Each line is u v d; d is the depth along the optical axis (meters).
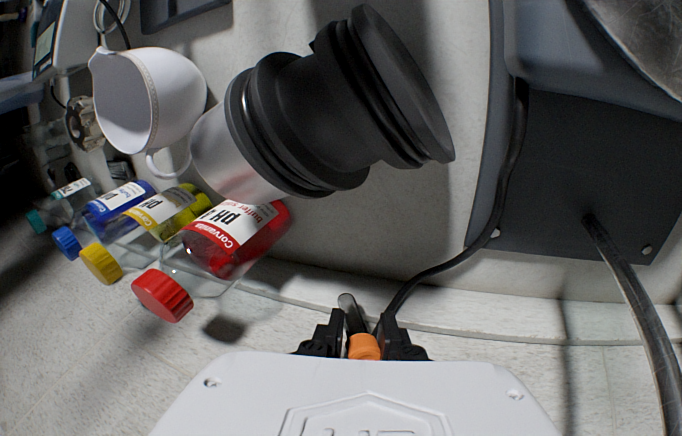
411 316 0.206
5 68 0.304
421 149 0.101
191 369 0.169
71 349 0.161
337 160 0.118
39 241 0.338
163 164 0.265
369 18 0.077
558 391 0.131
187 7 0.144
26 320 0.176
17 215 0.461
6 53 0.286
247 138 0.110
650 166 0.114
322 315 0.227
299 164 0.108
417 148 0.101
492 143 0.150
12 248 0.312
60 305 0.210
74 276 0.260
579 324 0.170
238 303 0.240
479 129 0.155
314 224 0.240
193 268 0.268
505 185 0.152
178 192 0.241
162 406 0.134
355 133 0.107
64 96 0.271
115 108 0.179
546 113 0.128
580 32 0.059
